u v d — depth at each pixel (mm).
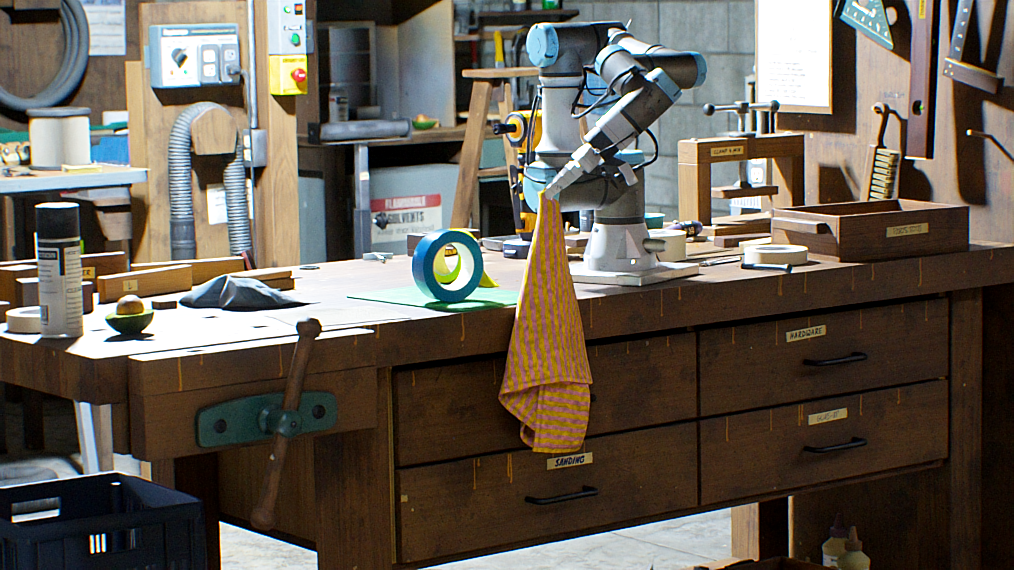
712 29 9350
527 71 7188
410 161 9259
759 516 5153
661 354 4213
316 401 3620
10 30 8559
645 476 4216
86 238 7042
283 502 4162
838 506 5158
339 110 8686
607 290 4119
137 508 4225
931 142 4771
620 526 4218
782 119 5184
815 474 4469
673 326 4150
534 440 3926
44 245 3661
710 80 9386
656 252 4246
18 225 7387
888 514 5043
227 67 6695
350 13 9266
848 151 5037
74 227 3671
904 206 4746
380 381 3862
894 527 5032
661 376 4217
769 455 4393
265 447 4193
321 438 3878
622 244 4238
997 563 4816
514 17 9931
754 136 4980
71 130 6595
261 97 6820
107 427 7092
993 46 4700
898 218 4510
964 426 4714
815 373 4446
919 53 4770
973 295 4695
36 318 3739
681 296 4155
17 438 7663
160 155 6697
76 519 3899
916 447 4628
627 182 3956
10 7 8551
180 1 8984
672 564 5857
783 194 5075
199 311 3953
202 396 3515
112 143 7456
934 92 4763
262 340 3618
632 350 4172
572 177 3915
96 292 4225
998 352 4763
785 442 4415
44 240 3660
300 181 8937
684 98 9516
